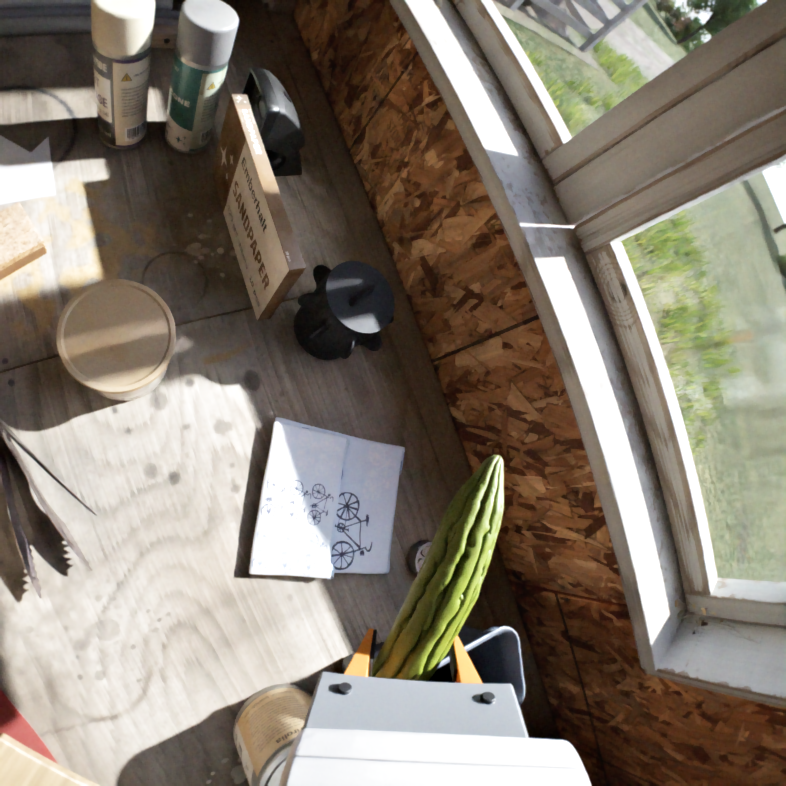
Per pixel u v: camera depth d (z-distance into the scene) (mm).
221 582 414
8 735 259
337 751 64
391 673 196
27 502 328
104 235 417
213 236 490
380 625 500
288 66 616
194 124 442
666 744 434
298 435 481
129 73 340
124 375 336
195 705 364
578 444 463
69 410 368
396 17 470
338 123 651
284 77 605
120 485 381
